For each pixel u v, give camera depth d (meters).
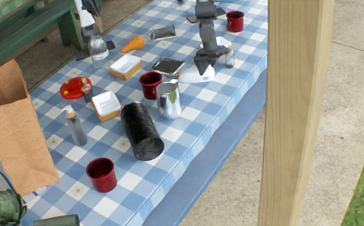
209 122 1.433
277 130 0.742
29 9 3.434
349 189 2.001
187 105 1.516
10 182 1.301
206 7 1.455
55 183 1.283
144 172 1.286
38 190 1.263
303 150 0.735
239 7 2.084
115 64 1.704
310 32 0.577
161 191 1.261
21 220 1.173
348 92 2.607
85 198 1.225
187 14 2.076
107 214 1.171
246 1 2.133
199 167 1.685
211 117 1.451
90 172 1.236
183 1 2.204
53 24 3.173
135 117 1.342
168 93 1.392
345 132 2.327
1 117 1.069
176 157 1.321
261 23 1.932
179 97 1.442
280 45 0.624
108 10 3.942
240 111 1.923
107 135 1.437
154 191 1.229
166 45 1.859
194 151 1.380
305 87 0.645
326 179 2.079
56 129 1.491
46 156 1.209
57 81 1.737
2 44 2.765
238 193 2.092
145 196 1.211
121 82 1.674
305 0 0.548
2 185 1.292
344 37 3.143
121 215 1.164
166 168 1.289
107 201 1.209
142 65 1.753
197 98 1.541
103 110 1.511
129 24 2.061
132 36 1.960
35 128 1.132
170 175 1.284
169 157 1.325
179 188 1.611
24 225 1.157
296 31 0.590
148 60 1.778
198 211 2.033
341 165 2.137
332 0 0.591
